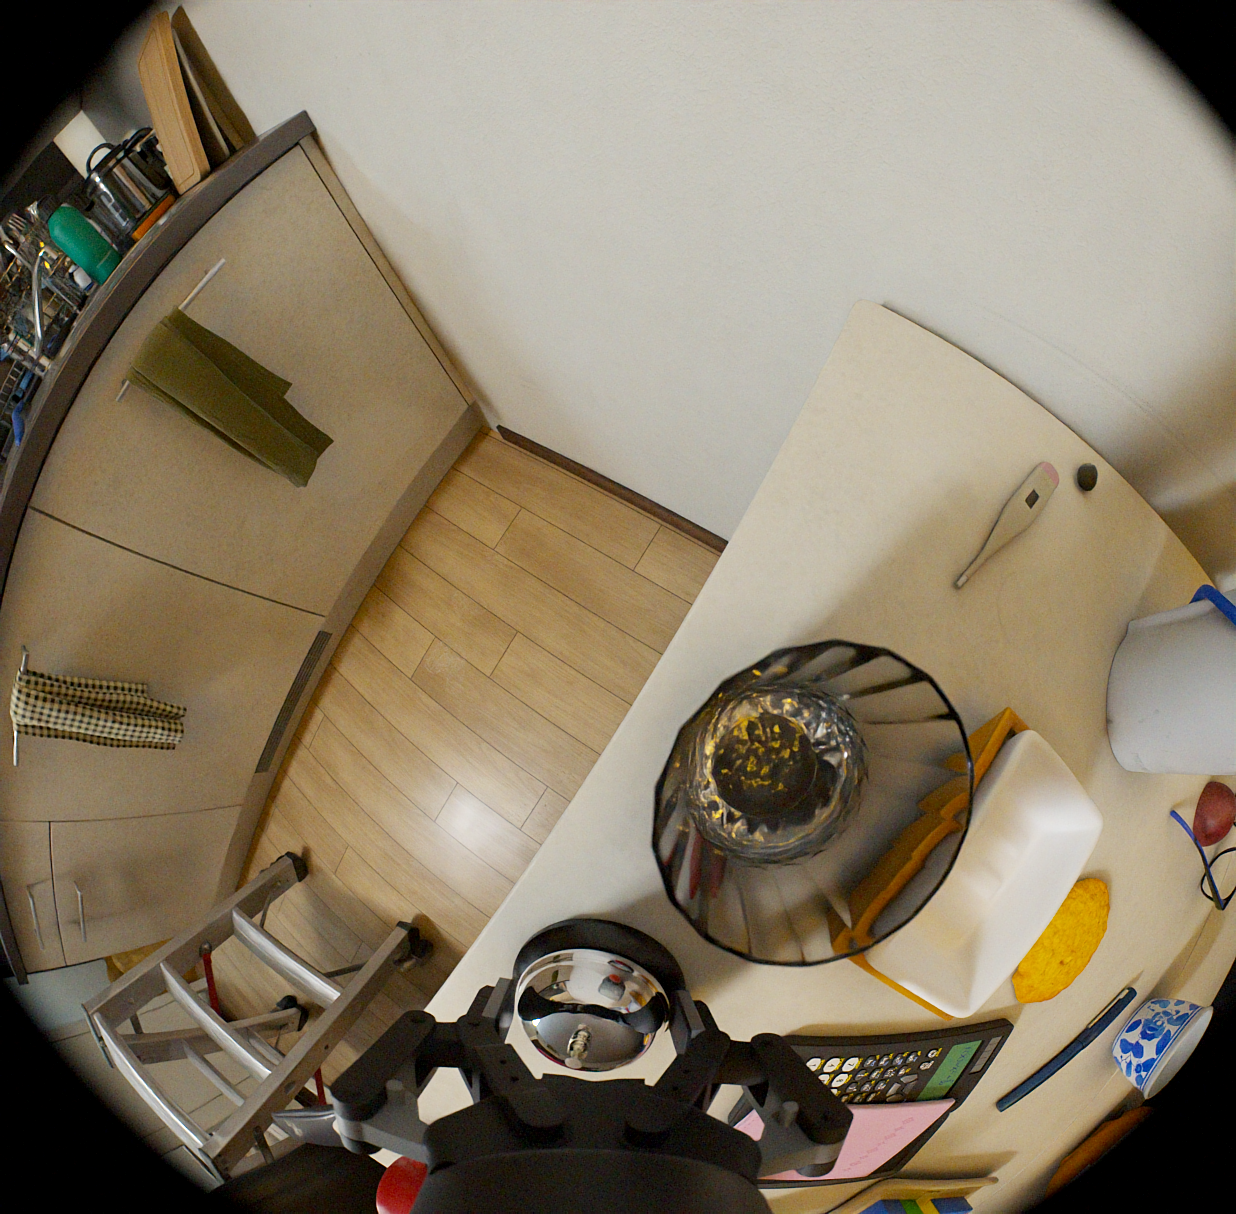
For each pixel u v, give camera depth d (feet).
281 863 2.489
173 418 1.209
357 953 2.519
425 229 1.462
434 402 2.806
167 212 0.985
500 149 0.933
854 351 0.754
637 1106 0.187
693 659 0.634
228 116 0.777
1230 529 0.428
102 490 0.974
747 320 1.215
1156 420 0.503
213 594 1.810
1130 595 0.552
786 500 0.684
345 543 2.693
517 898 0.557
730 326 1.279
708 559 3.173
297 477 1.810
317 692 3.192
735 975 0.491
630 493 3.153
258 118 0.828
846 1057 0.386
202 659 1.848
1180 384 0.388
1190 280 0.221
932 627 0.604
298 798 2.948
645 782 0.593
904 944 0.384
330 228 1.398
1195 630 0.329
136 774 1.428
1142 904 0.343
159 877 1.586
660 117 0.682
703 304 1.251
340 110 0.821
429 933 2.575
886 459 0.686
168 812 1.705
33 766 0.659
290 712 2.988
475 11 0.439
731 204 0.852
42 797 0.685
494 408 3.161
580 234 1.195
